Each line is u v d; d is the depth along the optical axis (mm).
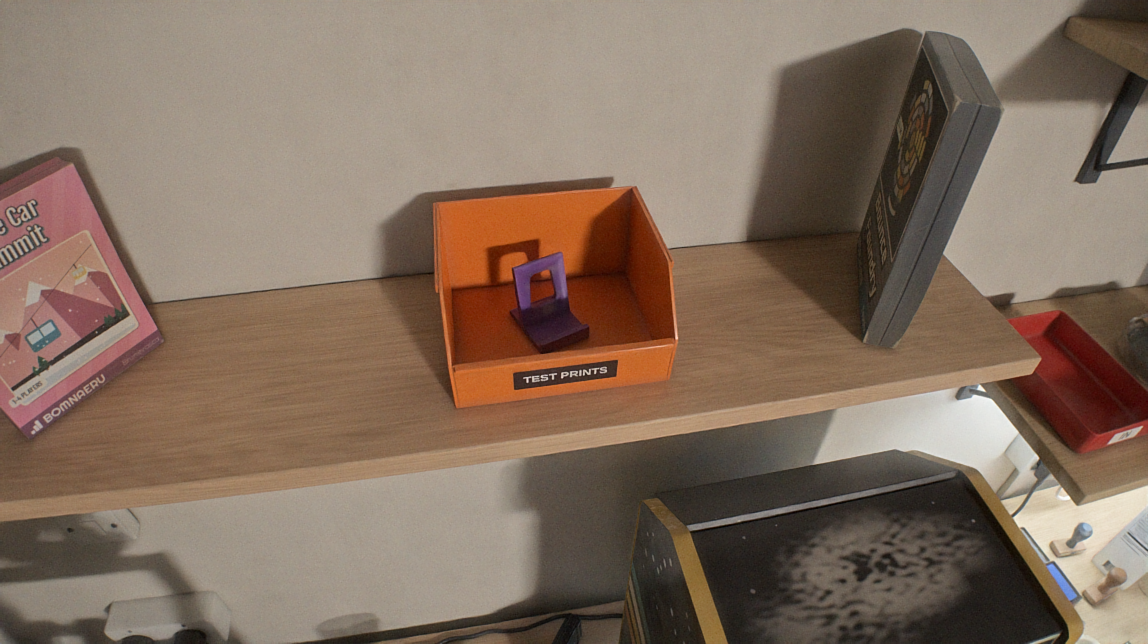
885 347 490
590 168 511
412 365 462
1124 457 571
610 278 540
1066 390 633
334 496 720
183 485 379
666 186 537
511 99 460
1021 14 492
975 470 603
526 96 461
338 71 421
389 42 416
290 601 856
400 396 439
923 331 505
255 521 722
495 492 776
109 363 433
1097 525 1045
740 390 453
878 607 506
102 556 713
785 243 591
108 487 373
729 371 467
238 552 757
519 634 960
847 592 516
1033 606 504
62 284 386
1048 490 1101
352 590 866
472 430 420
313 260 513
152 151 426
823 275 556
